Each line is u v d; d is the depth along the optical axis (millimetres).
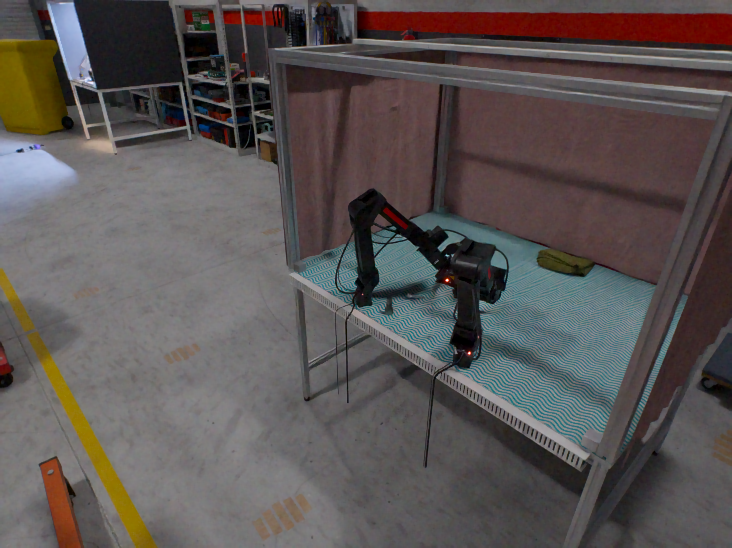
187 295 3260
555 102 1941
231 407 2346
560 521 1824
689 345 1194
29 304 3162
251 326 2942
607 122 1821
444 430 2217
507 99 2095
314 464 2053
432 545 1743
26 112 7238
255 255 3787
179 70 6548
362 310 1725
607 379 1404
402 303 1766
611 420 1101
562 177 2027
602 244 1999
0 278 3466
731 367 2393
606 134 1837
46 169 5808
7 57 6874
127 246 3931
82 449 2123
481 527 1803
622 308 1736
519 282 1901
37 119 7229
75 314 3059
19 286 3367
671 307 917
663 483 1970
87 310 3099
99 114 8810
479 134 2247
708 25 2850
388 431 2212
